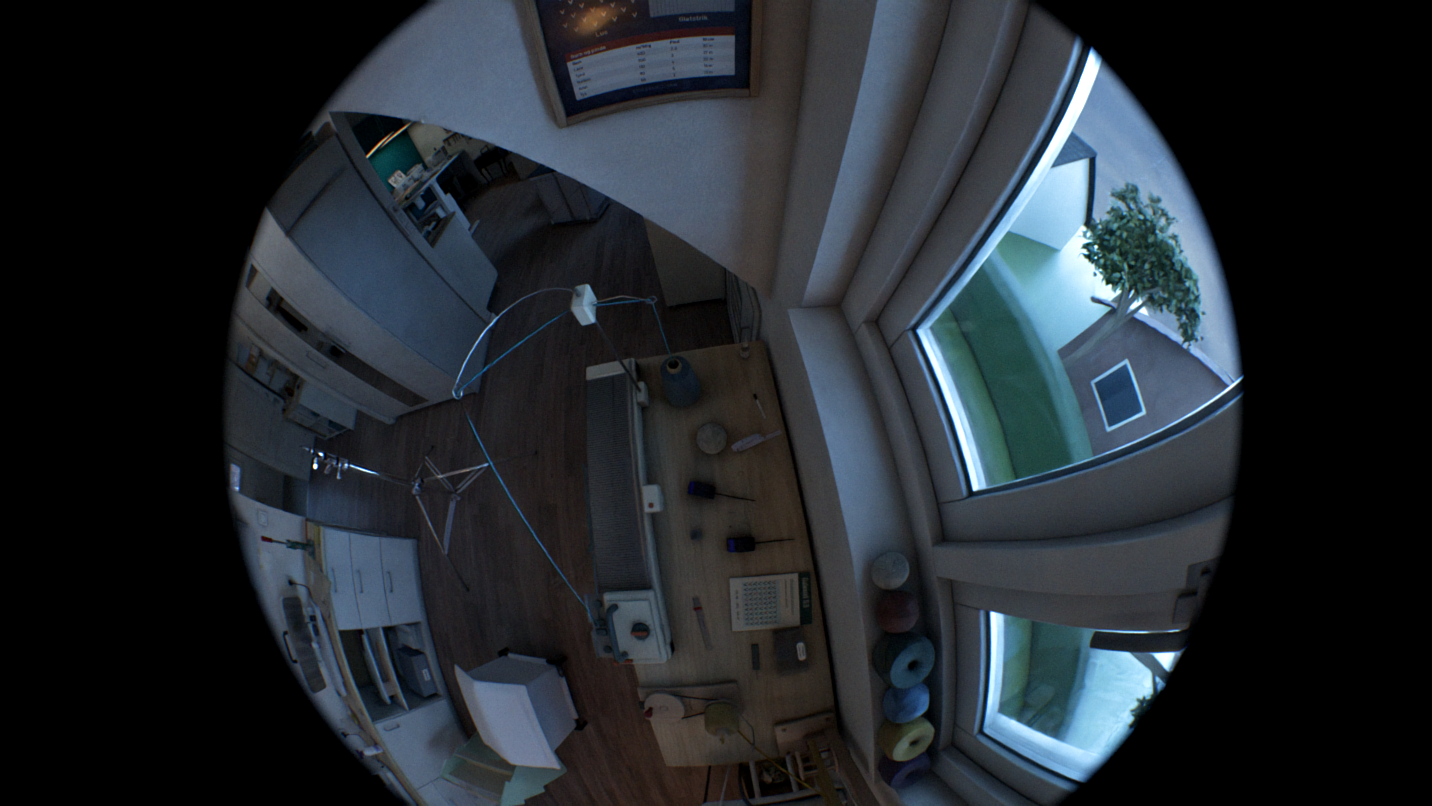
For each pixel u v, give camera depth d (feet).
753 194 1.592
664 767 2.970
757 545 2.403
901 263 1.188
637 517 2.295
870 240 1.333
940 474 1.262
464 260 4.915
